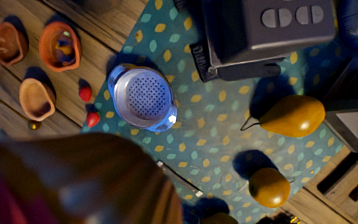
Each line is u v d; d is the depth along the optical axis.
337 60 0.196
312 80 0.207
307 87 0.211
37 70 0.244
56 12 0.218
